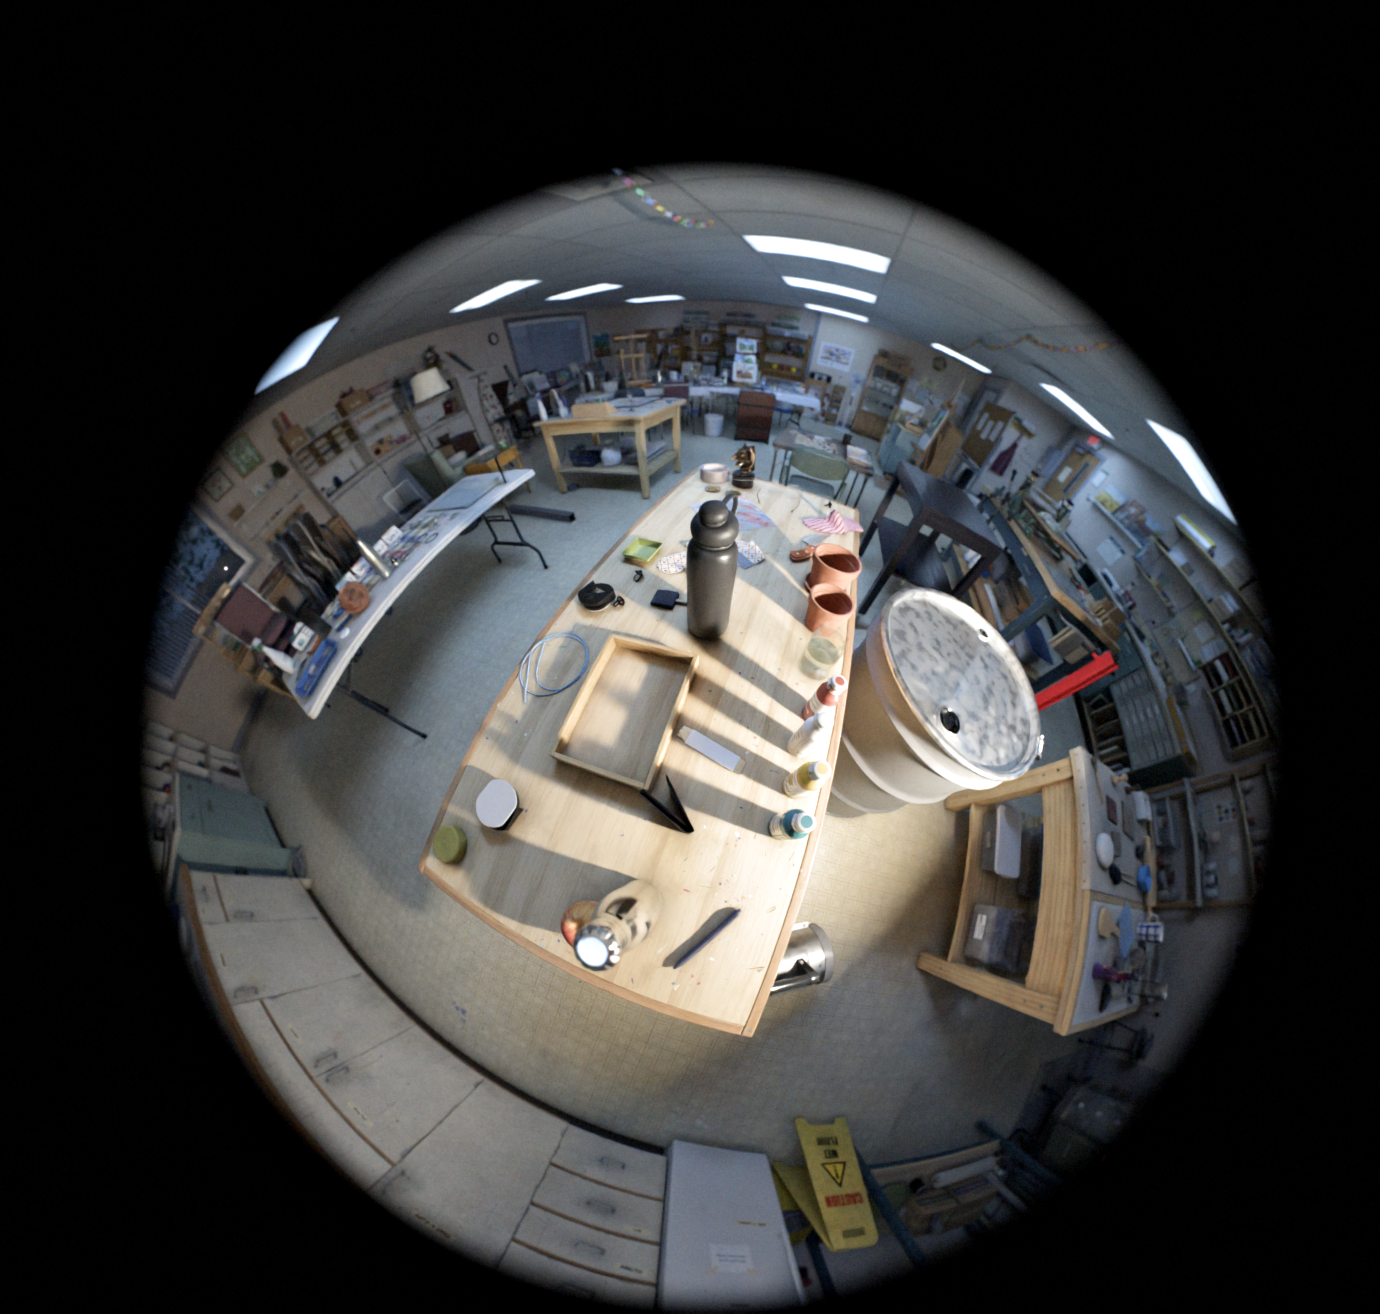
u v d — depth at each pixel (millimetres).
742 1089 821
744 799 479
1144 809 493
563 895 404
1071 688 836
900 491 2790
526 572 1844
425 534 983
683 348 3397
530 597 1741
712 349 3451
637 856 436
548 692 531
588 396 2320
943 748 534
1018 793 903
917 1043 878
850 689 814
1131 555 1162
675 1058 878
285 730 1225
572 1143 515
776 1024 958
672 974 372
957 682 626
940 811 1345
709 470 897
